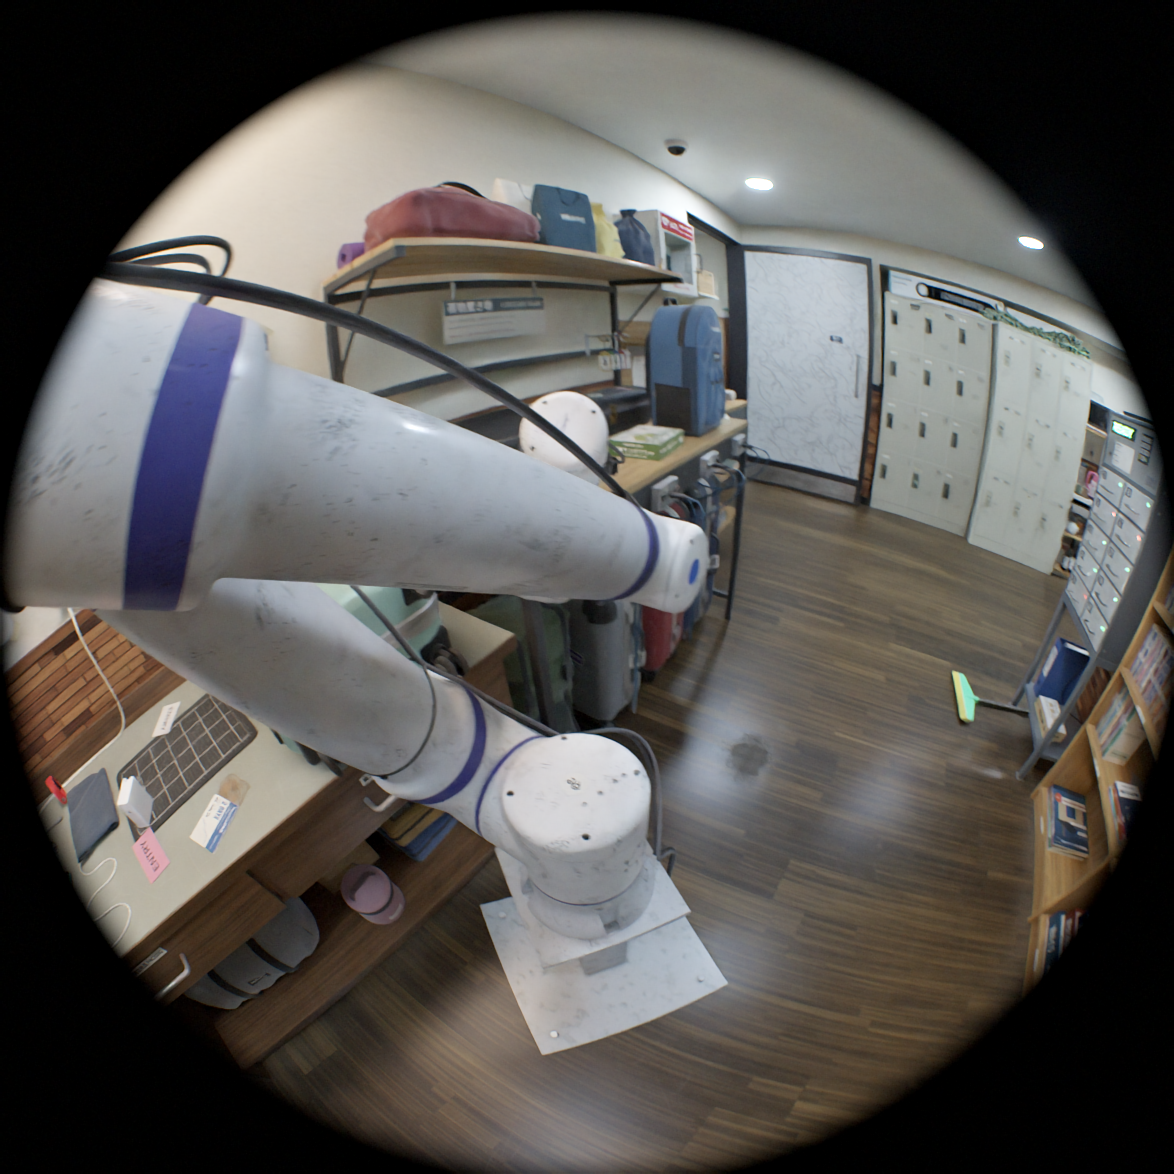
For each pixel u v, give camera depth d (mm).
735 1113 452
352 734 345
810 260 2394
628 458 1163
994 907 699
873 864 990
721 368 1365
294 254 646
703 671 1791
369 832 655
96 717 510
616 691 1448
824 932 852
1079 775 785
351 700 334
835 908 906
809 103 656
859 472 3054
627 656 1431
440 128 715
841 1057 513
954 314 1981
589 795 450
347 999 705
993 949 585
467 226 696
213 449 100
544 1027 709
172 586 110
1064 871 612
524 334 1290
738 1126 417
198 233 418
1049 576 2221
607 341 1740
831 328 2620
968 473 2523
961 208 985
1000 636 1749
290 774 558
